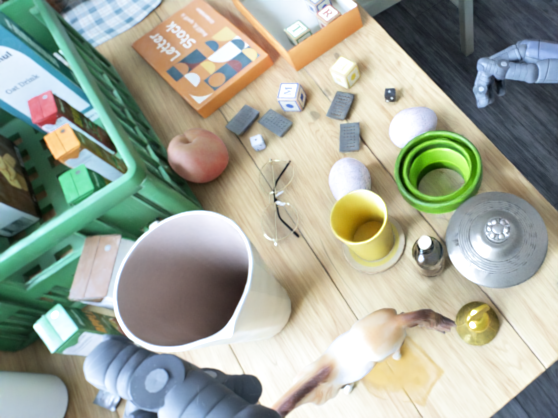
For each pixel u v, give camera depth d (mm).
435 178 690
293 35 775
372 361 482
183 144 654
